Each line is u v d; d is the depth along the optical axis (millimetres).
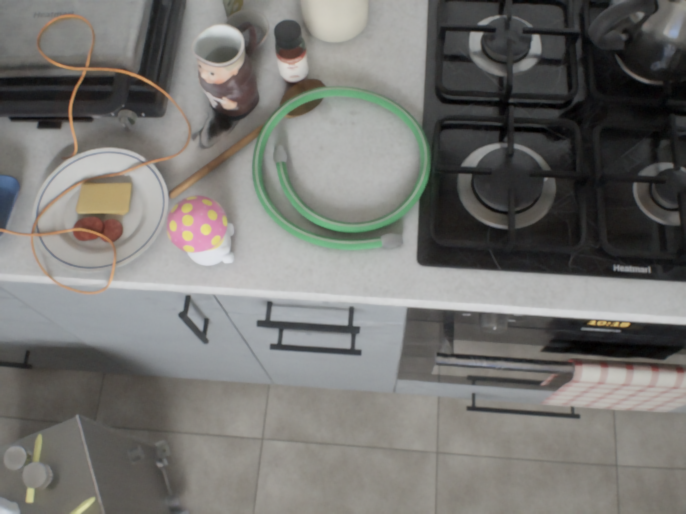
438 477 1700
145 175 1000
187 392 1802
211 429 1764
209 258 933
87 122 1057
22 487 1217
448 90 1029
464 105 1037
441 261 944
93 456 1264
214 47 980
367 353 1316
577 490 1676
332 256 960
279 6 1129
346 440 1741
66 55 960
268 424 1763
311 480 1708
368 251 961
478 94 1026
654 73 977
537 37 1076
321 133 1036
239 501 1696
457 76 1058
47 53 962
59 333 1361
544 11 1098
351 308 1037
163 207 976
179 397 1798
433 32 1090
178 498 1652
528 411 1571
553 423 1738
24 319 1278
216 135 1041
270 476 1715
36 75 986
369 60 1082
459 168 950
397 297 934
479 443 1727
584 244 929
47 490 1214
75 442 1245
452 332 1109
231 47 985
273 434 1753
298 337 1242
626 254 922
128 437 1529
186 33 1116
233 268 958
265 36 1057
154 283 955
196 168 1021
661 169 981
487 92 1025
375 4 1123
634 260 935
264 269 956
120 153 1012
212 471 1725
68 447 1242
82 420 1283
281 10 1126
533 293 929
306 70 1048
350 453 1729
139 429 1772
